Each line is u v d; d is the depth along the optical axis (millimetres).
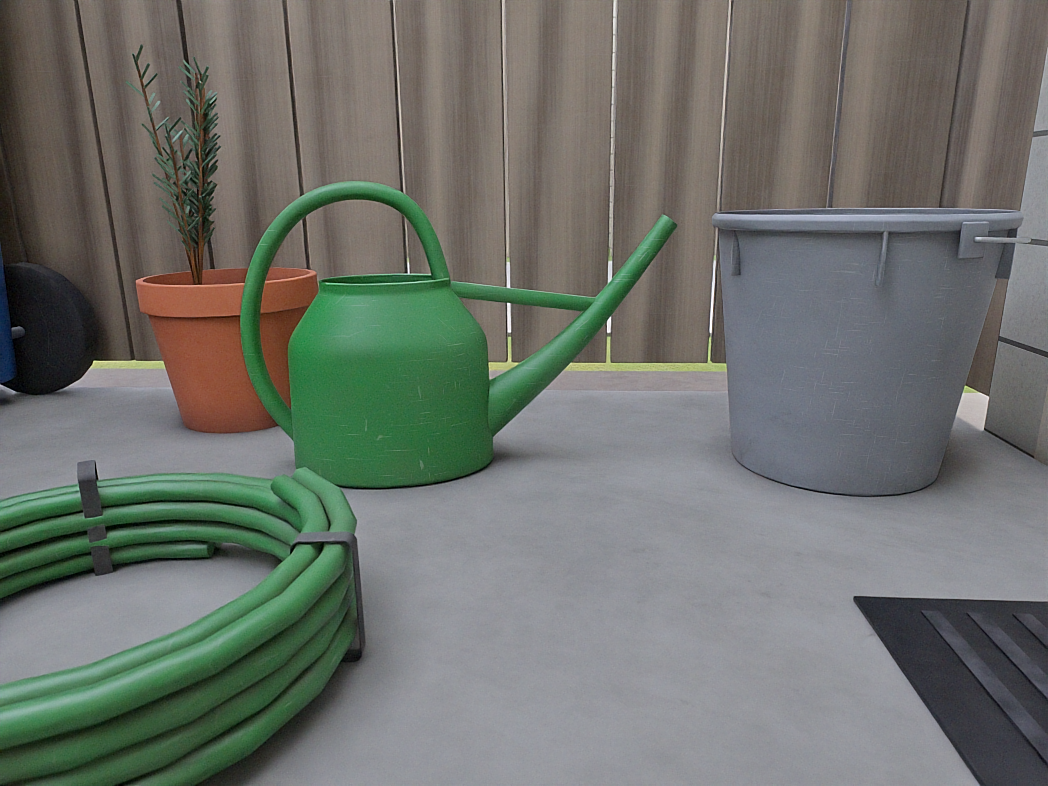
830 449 680
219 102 1019
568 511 667
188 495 567
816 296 638
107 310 1115
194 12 990
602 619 497
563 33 960
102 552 562
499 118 995
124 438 891
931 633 469
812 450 689
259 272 715
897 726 394
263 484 571
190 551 581
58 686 318
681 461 787
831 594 524
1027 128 799
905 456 675
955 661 441
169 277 965
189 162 913
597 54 963
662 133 983
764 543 601
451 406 722
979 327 661
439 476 732
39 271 1048
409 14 969
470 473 754
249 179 1044
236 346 864
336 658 421
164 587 546
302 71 999
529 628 488
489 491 715
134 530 571
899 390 647
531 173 1011
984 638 463
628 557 581
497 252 1044
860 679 432
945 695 412
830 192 995
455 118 999
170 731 336
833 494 696
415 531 632
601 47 961
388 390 697
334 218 1050
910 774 361
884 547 591
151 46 1006
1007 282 834
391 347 689
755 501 683
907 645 457
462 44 973
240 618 361
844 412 663
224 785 361
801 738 386
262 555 593
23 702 305
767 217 643
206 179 917
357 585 443
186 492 566
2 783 303
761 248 664
